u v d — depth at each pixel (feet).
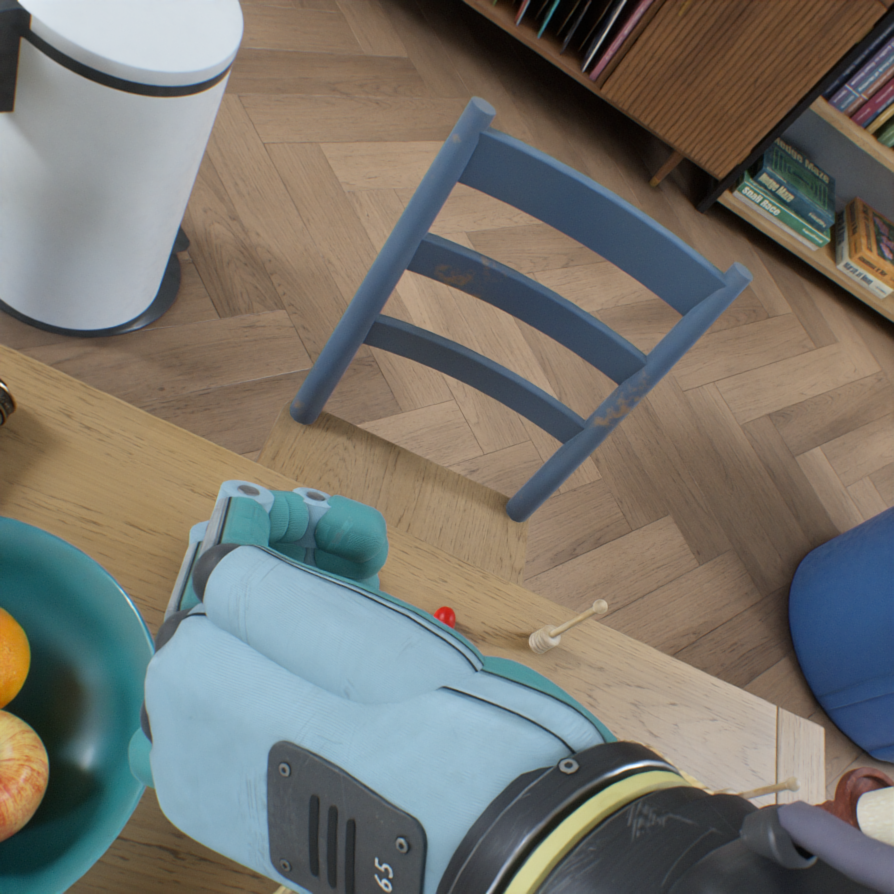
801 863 0.415
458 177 2.949
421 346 3.515
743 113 7.810
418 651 0.561
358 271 6.333
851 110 8.153
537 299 3.341
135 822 1.947
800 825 0.407
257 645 0.595
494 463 6.199
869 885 0.373
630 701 2.789
